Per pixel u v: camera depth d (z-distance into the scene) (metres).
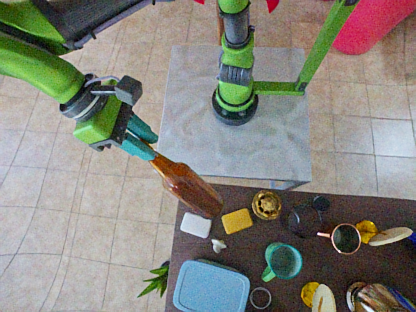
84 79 0.274
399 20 1.487
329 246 0.622
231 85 0.665
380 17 1.418
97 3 0.235
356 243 0.608
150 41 1.903
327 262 0.666
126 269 1.414
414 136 1.546
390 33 1.790
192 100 0.848
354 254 0.667
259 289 0.648
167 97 0.858
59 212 1.540
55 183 1.601
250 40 0.496
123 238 1.469
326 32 0.488
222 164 0.773
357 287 0.634
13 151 1.693
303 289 0.644
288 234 0.696
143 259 1.427
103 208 1.531
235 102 0.705
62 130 1.717
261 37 1.848
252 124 0.807
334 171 1.512
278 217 0.712
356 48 1.670
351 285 0.640
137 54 1.873
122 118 0.324
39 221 1.530
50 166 1.640
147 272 1.403
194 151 0.792
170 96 0.858
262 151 0.777
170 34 1.911
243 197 0.735
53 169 1.633
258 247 0.691
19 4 0.220
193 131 0.813
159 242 1.450
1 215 1.559
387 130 1.568
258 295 0.653
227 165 0.771
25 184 1.612
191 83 0.869
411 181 1.461
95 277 1.408
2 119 1.775
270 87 0.745
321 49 0.542
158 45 1.885
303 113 0.808
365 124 1.590
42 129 1.733
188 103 0.846
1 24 0.210
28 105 1.803
